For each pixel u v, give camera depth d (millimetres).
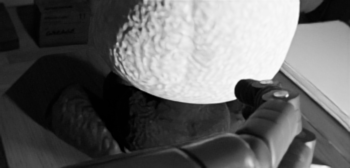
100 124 361
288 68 673
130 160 70
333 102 597
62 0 1790
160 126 327
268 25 243
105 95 433
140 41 255
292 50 728
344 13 2591
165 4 232
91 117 362
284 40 270
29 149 383
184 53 252
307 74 657
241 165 74
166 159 71
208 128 341
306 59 712
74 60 544
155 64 262
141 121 329
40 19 1657
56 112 361
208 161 72
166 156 72
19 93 451
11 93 447
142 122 328
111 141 358
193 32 239
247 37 241
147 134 325
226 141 78
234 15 230
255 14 234
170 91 283
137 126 329
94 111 368
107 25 271
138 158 71
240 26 234
